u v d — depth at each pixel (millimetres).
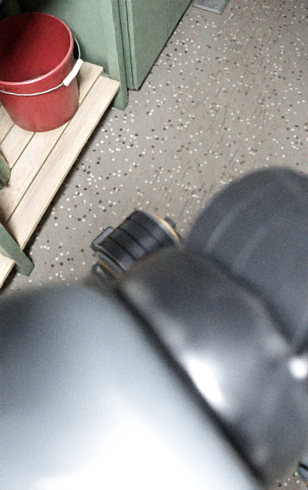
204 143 1589
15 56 1419
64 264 1433
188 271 176
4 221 1323
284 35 1780
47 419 112
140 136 1610
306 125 1605
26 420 112
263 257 178
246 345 152
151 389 116
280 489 1160
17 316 124
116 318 127
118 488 106
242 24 1810
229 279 176
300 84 1679
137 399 114
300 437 157
